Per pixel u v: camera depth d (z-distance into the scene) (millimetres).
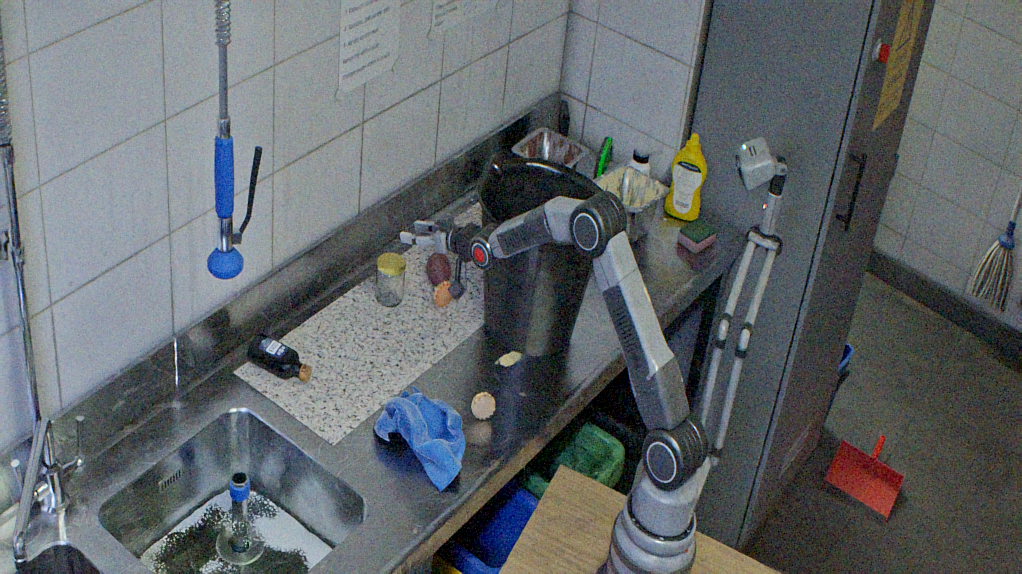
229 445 2493
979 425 4062
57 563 2217
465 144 2993
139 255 2265
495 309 2583
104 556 2171
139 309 2327
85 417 2309
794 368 3123
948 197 4316
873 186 3089
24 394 2179
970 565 3582
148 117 2134
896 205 4498
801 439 3550
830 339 3353
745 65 2838
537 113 3179
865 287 4622
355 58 2515
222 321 2514
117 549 2184
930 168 4326
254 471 2521
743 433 3296
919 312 4528
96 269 2192
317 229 2664
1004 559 3605
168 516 2428
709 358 3282
